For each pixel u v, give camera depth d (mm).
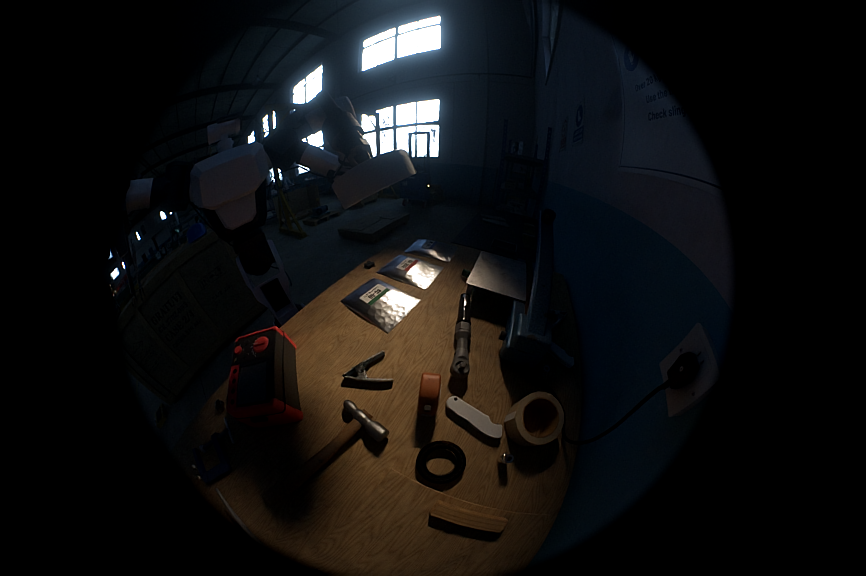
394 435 236
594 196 441
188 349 588
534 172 2430
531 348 293
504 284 479
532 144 3144
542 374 298
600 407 189
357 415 242
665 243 122
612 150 266
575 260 581
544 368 296
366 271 634
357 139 273
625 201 253
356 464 183
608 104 182
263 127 6670
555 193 1031
